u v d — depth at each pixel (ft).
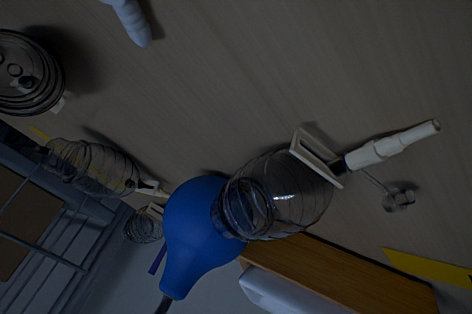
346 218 0.712
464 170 0.448
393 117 0.422
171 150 0.829
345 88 0.416
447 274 0.717
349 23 0.345
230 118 0.587
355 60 0.377
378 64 0.369
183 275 0.734
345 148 0.514
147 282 1.891
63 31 0.597
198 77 0.530
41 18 0.595
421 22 0.316
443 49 0.328
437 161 0.454
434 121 0.400
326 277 0.800
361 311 0.755
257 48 0.425
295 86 0.450
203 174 0.869
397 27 0.328
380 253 0.784
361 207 0.645
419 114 0.402
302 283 0.792
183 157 0.833
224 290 1.613
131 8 0.427
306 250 0.842
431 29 0.317
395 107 0.408
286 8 0.361
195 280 0.751
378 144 0.434
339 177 0.486
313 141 0.485
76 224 2.564
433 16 0.308
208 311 1.599
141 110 0.717
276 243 0.853
